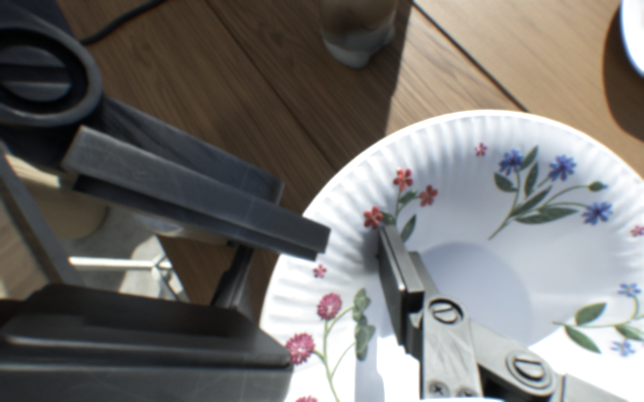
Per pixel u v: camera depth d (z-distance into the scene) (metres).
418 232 0.138
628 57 0.279
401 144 0.115
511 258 0.155
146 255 1.171
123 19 0.339
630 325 0.137
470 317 0.153
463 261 0.154
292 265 0.108
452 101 0.284
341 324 0.121
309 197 0.273
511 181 0.130
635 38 0.262
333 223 0.111
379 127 0.284
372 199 0.115
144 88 0.319
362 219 0.116
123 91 0.321
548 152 0.126
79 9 0.356
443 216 0.138
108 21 0.348
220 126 0.300
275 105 0.300
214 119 0.302
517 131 0.123
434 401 0.057
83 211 1.105
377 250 0.127
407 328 0.092
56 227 1.043
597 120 0.266
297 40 0.317
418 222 0.133
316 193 0.273
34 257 0.269
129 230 1.204
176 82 0.318
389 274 0.103
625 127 0.263
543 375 0.067
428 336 0.074
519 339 0.156
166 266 1.096
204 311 0.061
